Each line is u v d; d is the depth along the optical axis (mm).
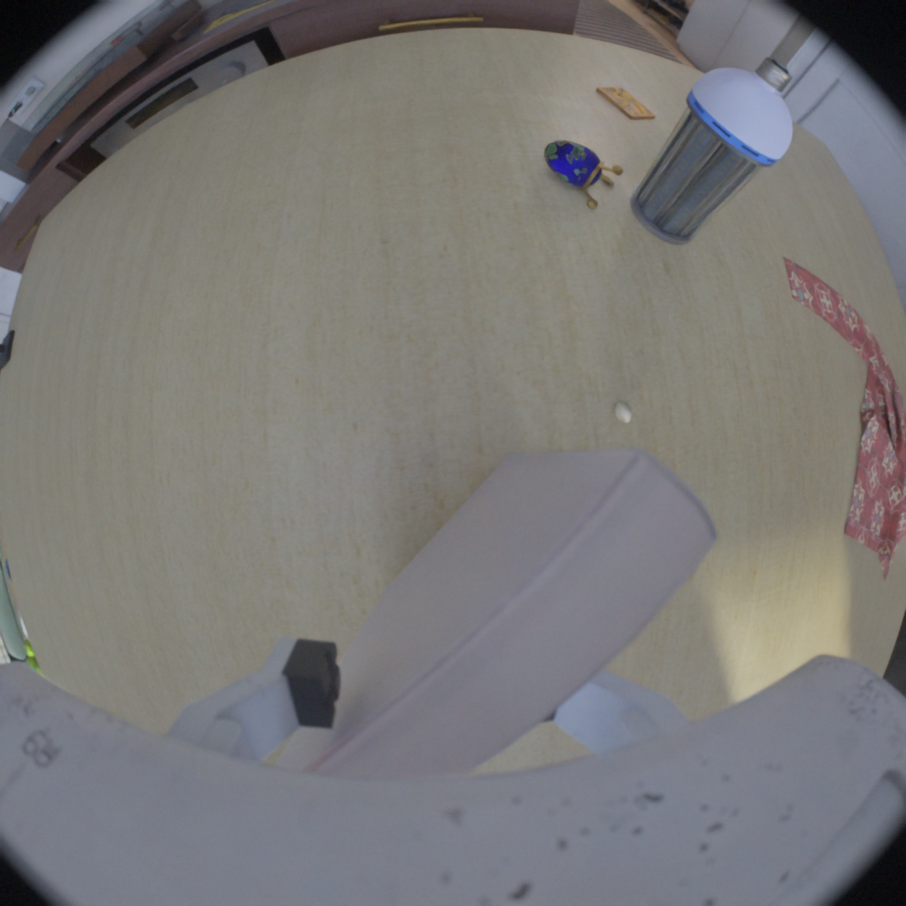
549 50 209
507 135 225
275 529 255
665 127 209
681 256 221
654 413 231
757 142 81
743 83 53
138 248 256
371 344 243
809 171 184
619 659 241
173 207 251
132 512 267
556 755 249
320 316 245
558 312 233
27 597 305
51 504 282
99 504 271
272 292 246
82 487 273
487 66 219
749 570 230
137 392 261
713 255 218
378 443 246
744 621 231
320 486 250
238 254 247
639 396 232
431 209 235
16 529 298
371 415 245
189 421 257
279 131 239
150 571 268
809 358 214
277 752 269
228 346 251
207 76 257
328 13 187
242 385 252
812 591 223
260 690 59
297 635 258
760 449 224
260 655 262
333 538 252
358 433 247
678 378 228
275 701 62
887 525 200
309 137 237
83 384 268
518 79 218
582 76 211
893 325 186
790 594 226
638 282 226
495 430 240
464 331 238
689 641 236
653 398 231
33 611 305
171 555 265
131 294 258
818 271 203
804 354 214
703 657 236
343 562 252
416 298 239
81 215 265
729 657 234
